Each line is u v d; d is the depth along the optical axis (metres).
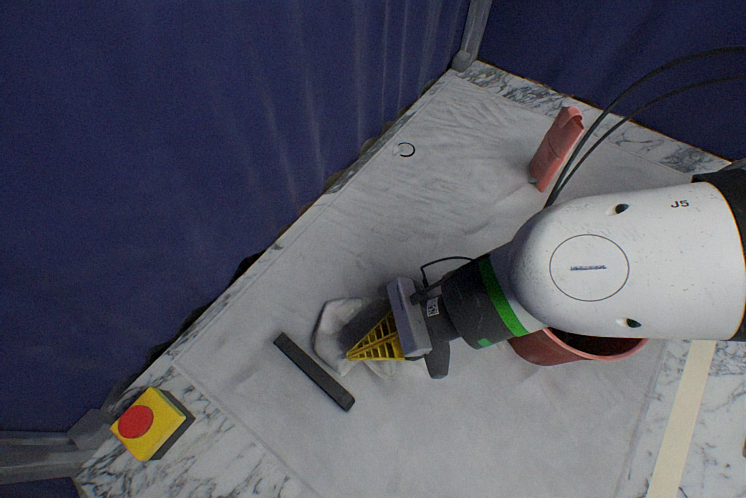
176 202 0.456
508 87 0.919
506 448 0.513
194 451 0.511
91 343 0.464
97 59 0.311
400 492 0.486
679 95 0.767
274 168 0.572
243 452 0.510
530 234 0.243
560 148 0.652
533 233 0.242
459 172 0.773
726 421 0.532
